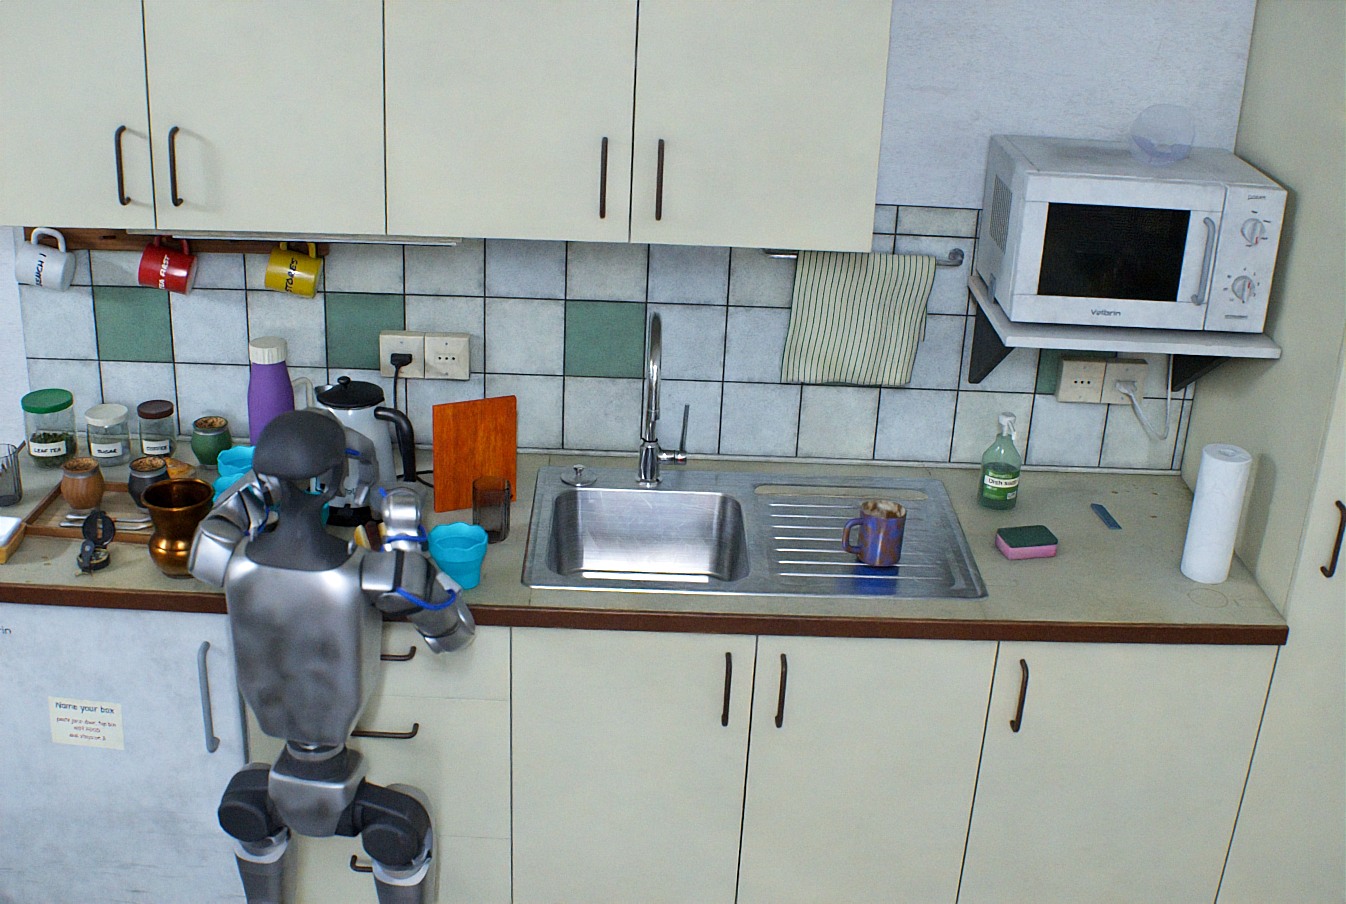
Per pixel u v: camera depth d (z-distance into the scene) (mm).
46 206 2525
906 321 2878
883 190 2863
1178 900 2764
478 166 2509
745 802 2665
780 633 2508
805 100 2471
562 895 2742
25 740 2622
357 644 2146
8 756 2636
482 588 2544
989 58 2769
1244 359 2762
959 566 2677
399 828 2282
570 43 2433
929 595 2575
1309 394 2479
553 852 2704
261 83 2452
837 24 2424
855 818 2681
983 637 2514
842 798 2664
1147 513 2908
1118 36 2753
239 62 2438
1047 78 2783
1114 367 2958
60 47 2423
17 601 2480
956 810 2677
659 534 2936
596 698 2581
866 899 2751
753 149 2501
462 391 3001
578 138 2492
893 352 2903
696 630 2504
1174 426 3040
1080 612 2546
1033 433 3043
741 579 2750
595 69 2450
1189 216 2543
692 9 2414
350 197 2526
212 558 2162
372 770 2636
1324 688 2591
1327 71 2426
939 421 3032
